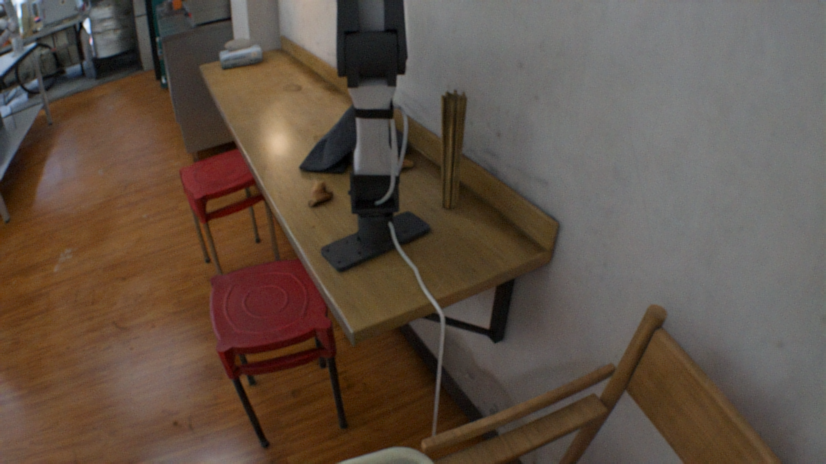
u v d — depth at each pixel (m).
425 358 1.595
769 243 0.481
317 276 0.810
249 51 1.809
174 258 2.029
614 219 0.723
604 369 0.672
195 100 2.477
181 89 2.397
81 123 3.480
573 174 0.777
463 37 0.921
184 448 1.276
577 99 0.716
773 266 0.481
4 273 1.860
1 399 1.266
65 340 1.569
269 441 1.335
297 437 1.355
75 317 1.679
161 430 1.316
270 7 1.983
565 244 0.846
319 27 1.603
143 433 1.295
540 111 0.801
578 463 0.976
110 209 2.355
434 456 1.319
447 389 1.507
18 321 1.611
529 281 0.975
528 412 0.629
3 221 2.249
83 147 3.058
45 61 4.361
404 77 1.182
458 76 0.980
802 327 0.451
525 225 0.907
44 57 4.353
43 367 1.438
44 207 2.377
